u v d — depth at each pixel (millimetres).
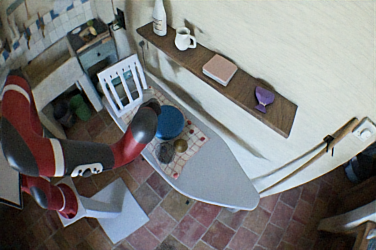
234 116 830
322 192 1326
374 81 311
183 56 638
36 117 263
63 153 223
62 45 1266
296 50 459
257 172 997
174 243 925
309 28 400
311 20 385
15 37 598
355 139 424
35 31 894
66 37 1265
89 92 1451
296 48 456
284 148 708
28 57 889
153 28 715
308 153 620
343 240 624
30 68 928
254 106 520
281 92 572
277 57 516
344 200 1054
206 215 1166
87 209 538
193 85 926
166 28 765
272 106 530
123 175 1274
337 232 775
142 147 463
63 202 356
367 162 1265
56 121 1250
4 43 447
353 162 1359
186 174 694
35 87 785
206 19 627
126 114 852
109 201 1040
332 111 459
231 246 956
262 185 1063
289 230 1047
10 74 133
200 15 635
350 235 650
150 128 453
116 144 446
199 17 644
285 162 755
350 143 446
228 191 660
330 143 480
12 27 536
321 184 1403
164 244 898
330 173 1498
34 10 794
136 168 1360
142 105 569
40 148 164
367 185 823
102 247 653
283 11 427
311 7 368
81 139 1381
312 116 526
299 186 1407
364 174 1158
